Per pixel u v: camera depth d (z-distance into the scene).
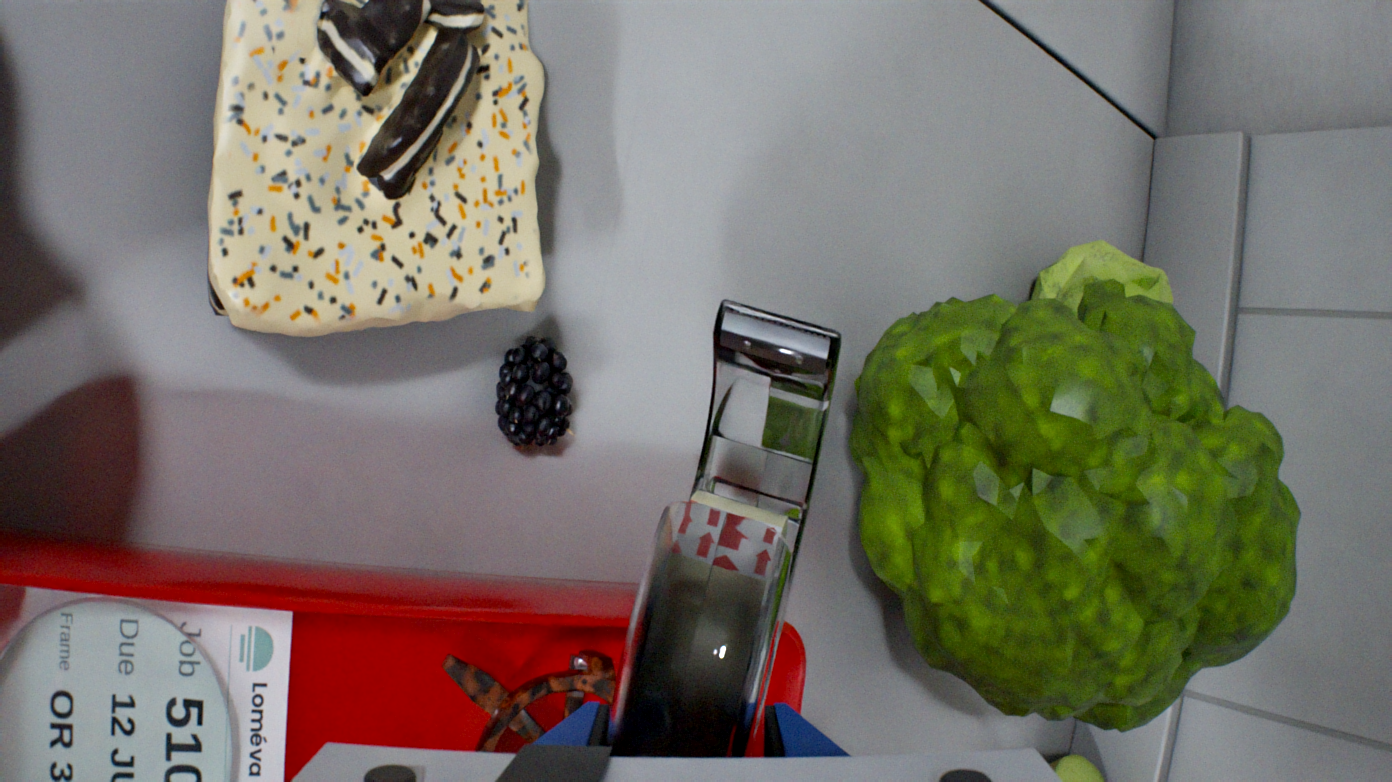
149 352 0.228
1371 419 0.371
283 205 0.207
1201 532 0.259
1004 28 0.402
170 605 0.227
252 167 0.203
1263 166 0.429
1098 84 0.444
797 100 0.340
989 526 0.288
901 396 0.308
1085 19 0.436
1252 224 0.430
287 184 0.207
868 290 0.363
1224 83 0.459
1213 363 0.430
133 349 0.226
